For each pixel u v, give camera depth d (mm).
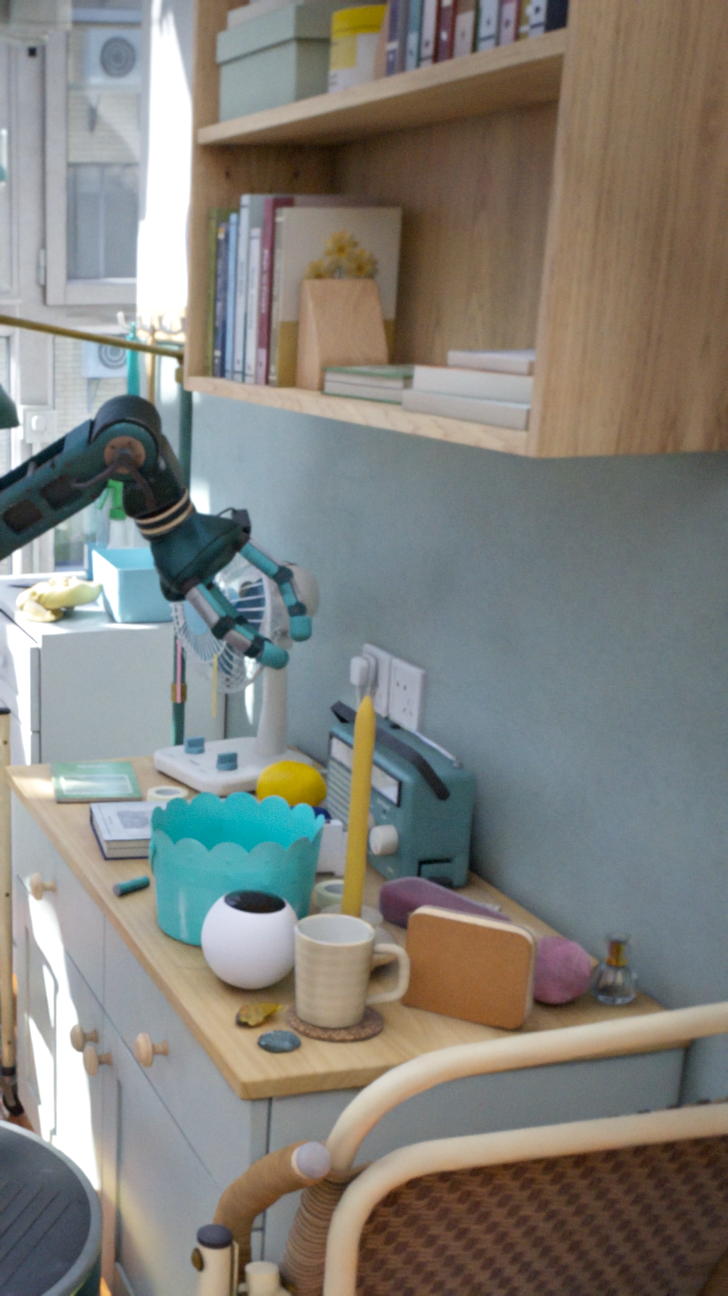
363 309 1881
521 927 1492
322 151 2117
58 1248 1831
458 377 1499
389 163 1969
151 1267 1865
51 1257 1814
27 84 4130
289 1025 1539
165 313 2853
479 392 1469
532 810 1788
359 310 1880
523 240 1686
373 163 2011
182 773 2253
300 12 1802
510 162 1698
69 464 1481
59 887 2140
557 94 1549
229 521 1522
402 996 1574
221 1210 1220
